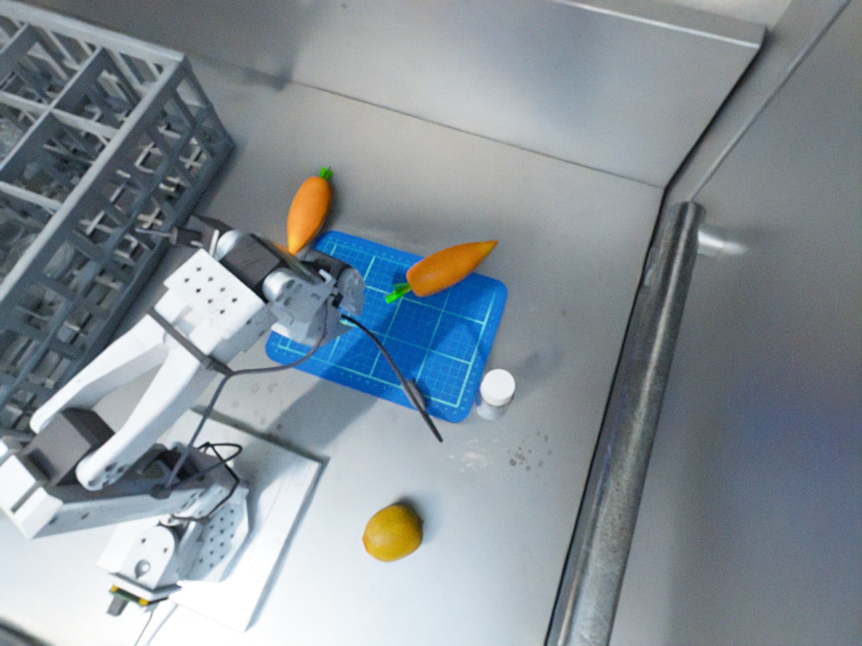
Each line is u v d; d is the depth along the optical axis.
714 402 0.312
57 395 0.277
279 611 0.474
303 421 0.537
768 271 0.303
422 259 0.600
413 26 0.557
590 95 0.552
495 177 0.645
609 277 0.591
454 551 0.489
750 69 0.475
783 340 0.261
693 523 0.286
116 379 0.291
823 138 0.296
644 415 0.340
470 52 0.559
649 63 0.496
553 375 0.549
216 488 0.395
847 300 0.222
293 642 0.465
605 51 0.501
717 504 0.268
